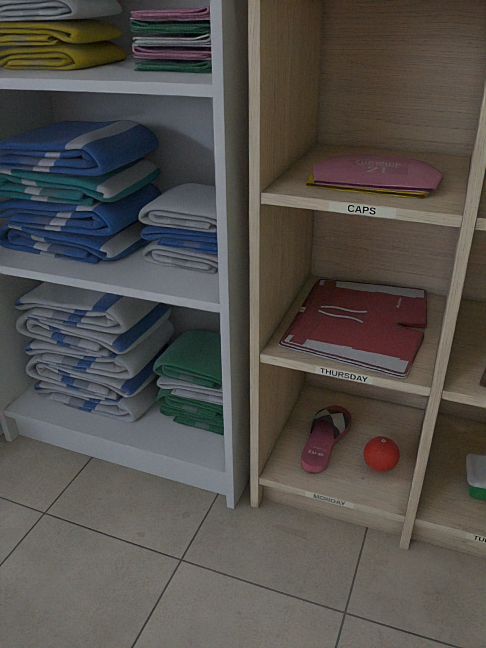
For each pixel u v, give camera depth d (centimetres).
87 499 128.0
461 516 111.3
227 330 102.8
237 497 126.2
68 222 113.8
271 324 109.7
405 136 111.8
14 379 141.5
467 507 113.2
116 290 108.1
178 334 156.7
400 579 109.6
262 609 104.7
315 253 130.7
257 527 121.1
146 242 124.1
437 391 95.6
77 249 116.9
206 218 107.1
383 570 111.5
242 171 95.0
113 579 110.4
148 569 112.3
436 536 114.9
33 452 141.1
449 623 101.5
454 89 104.7
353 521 121.2
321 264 131.5
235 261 99.3
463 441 129.8
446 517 111.2
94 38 102.4
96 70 100.3
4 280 132.4
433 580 109.2
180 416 134.5
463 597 105.9
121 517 123.6
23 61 103.1
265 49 81.7
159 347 137.4
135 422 135.4
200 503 126.9
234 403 112.6
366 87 110.1
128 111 130.6
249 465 130.9
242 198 97.2
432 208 83.6
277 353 105.6
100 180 110.1
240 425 118.9
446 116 107.4
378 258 125.9
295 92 98.7
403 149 113.1
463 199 87.1
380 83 108.8
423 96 107.2
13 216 117.8
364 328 111.1
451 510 112.7
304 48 99.2
